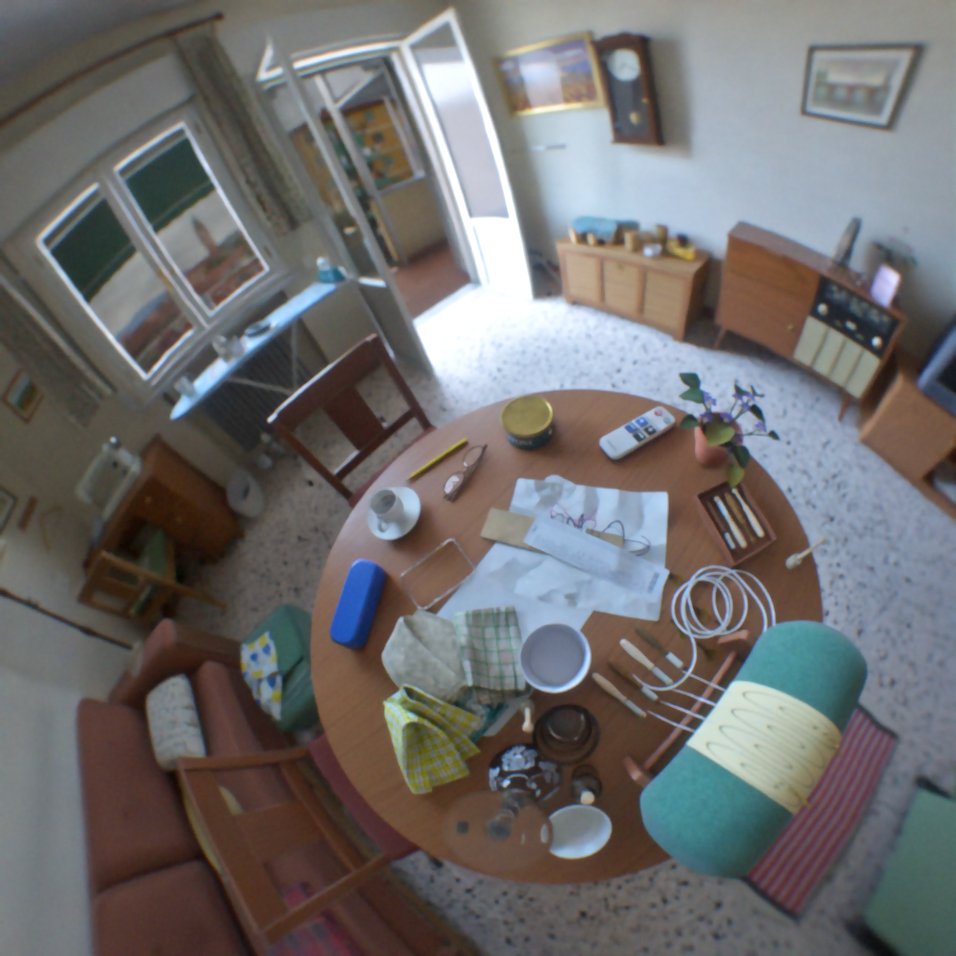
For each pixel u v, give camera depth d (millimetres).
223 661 986
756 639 278
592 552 493
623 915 309
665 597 422
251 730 814
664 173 1254
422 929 328
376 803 333
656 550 466
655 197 1434
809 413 1178
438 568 558
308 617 1161
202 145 791
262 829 304
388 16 701
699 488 498
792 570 359
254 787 570
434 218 3609
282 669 923
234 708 806
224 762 396
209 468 1838
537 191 2024
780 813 87
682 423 442
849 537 798
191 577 1730
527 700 389
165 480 1285
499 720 388
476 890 507
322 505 1745
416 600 534
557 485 584
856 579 694
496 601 497
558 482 588
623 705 354
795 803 86
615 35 582
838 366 920
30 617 480
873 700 386
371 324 2184
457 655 421
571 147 1519
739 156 819
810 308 902
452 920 411
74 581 892
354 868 332
